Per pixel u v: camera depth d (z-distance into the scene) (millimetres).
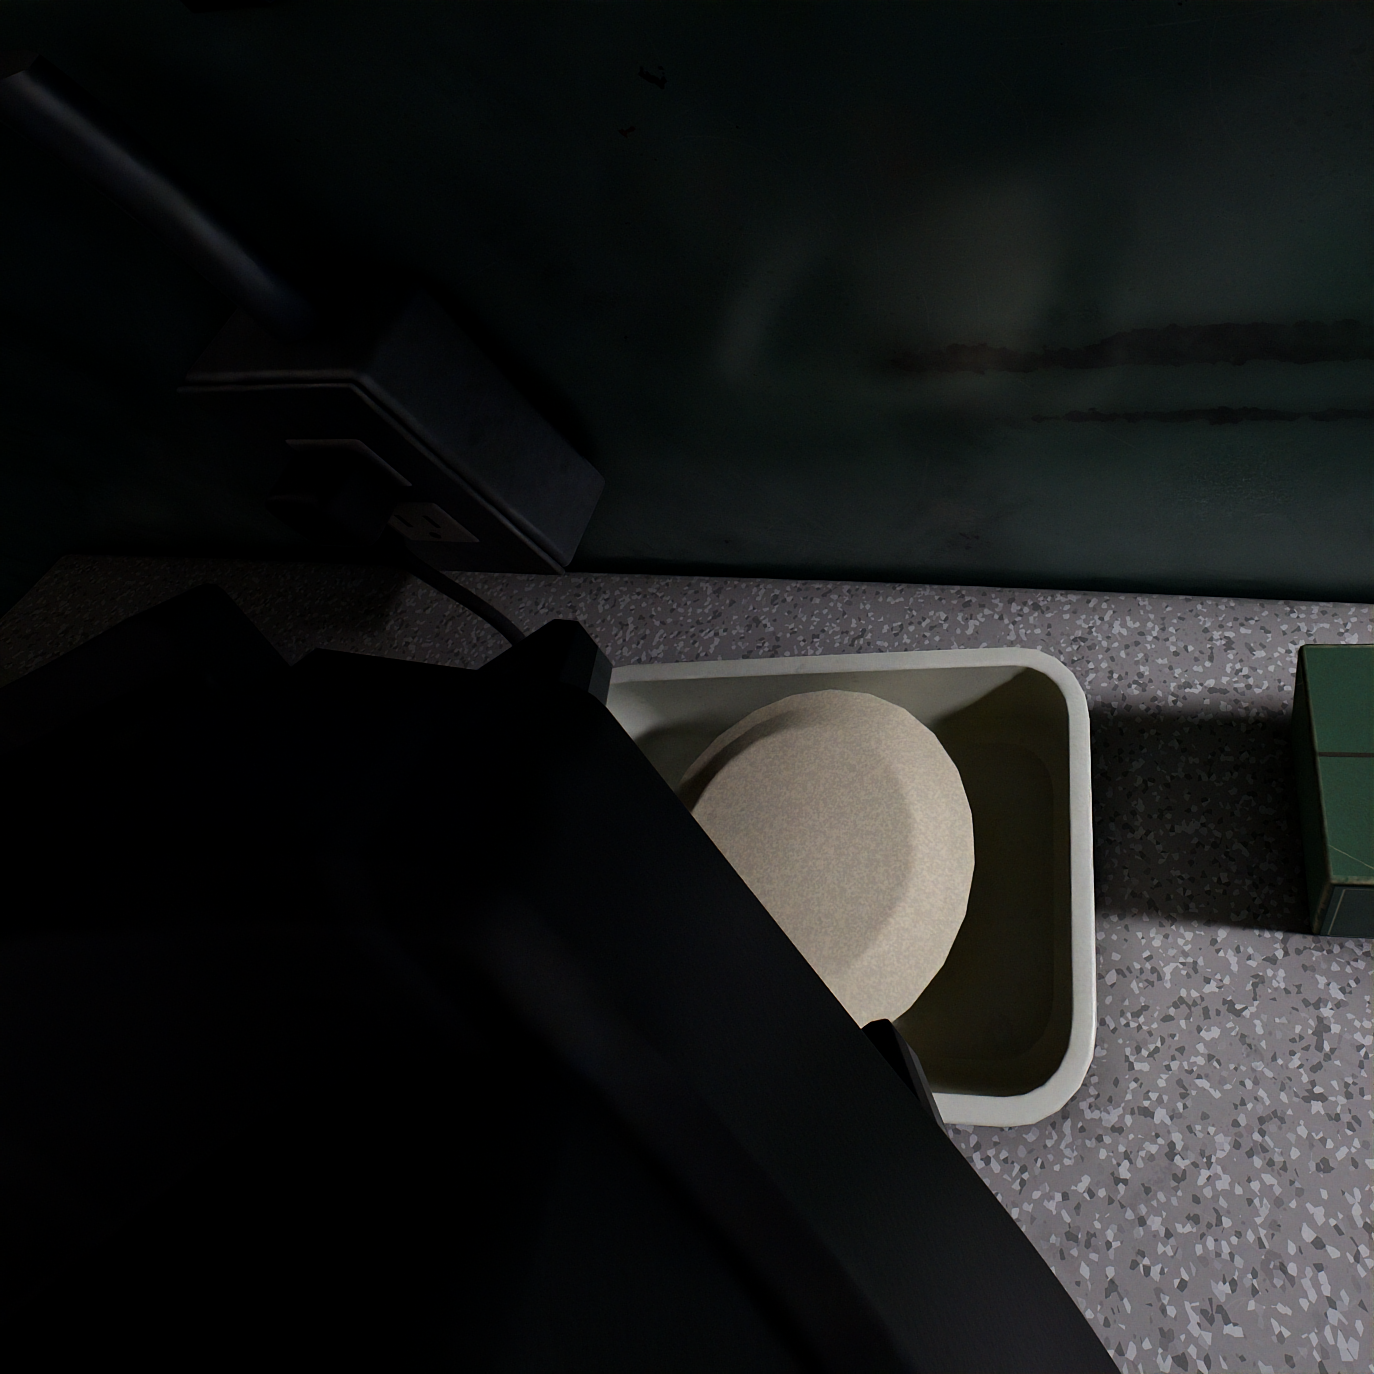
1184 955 329
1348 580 383
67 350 403
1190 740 369
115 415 445
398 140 274
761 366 332
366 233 310
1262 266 259
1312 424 309
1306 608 389
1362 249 249
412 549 385
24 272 361
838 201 265
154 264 343
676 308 314
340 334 305
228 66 262
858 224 270
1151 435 327
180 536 558
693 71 239
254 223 315
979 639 414
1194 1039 314
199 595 55
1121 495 360
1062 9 210
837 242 277
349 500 316
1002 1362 58
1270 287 264
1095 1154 303
